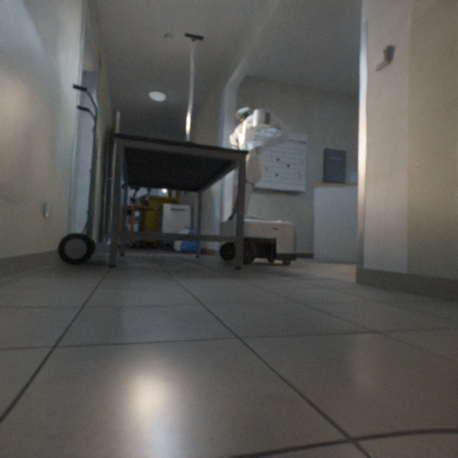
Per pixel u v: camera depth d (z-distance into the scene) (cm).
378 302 103.7
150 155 225.1
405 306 98.0
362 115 162.1
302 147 481.7
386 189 144.4
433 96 123.5
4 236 124.7
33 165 155.9
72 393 34.4
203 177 291.4
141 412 31.2
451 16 121.1
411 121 132.8
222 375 40.9
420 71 129.8
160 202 786.3
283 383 39.3
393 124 142.3
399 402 35.6
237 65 375.6
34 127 153.7
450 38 119.9
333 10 326.8
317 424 30.4
